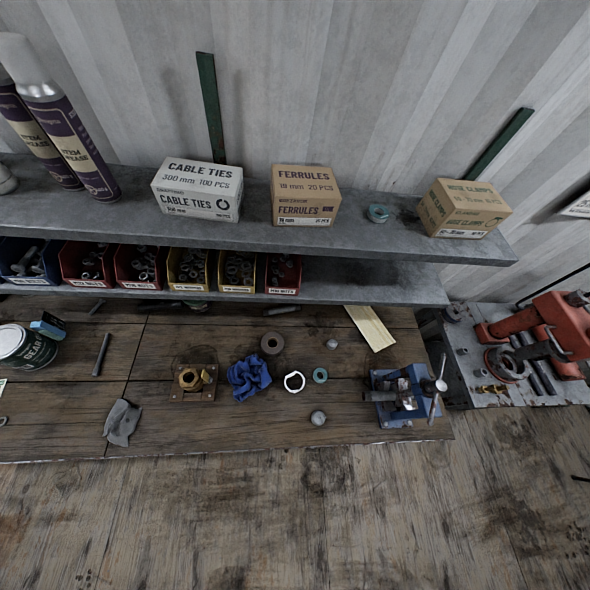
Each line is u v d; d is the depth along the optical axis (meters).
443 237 0.570
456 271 1.023
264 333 0.908
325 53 0.431
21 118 0.373
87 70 0.426
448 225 0.535
